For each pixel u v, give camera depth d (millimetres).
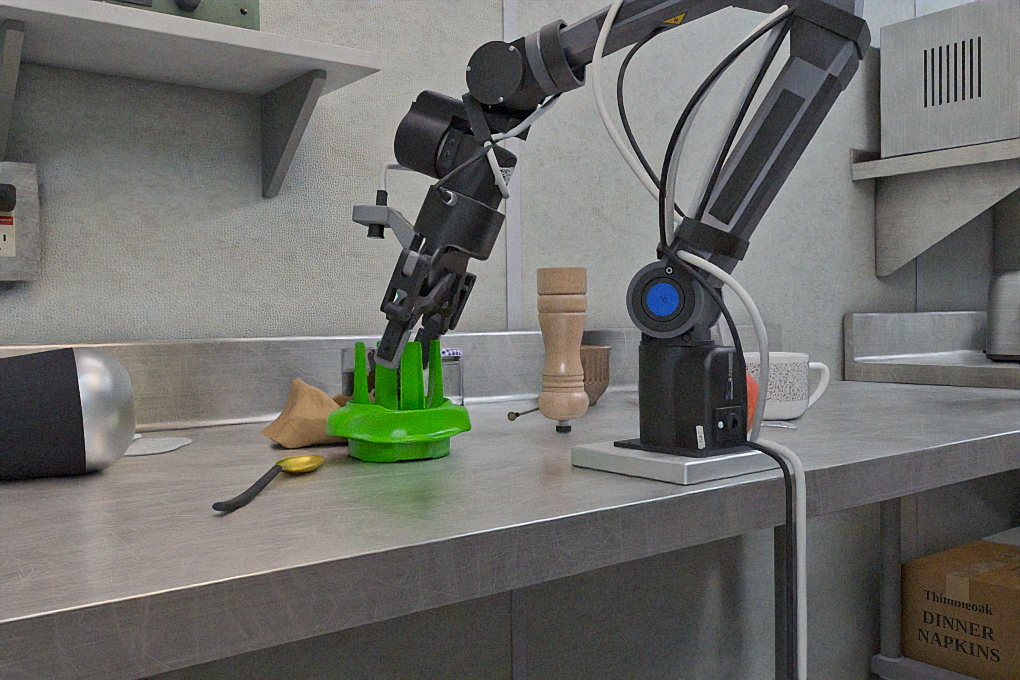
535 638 1499
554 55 788
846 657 2036
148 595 438
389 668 1334
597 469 766
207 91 1167
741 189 727
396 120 1333
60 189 1065
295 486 712
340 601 499
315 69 1083
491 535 560
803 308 1929
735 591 1803
